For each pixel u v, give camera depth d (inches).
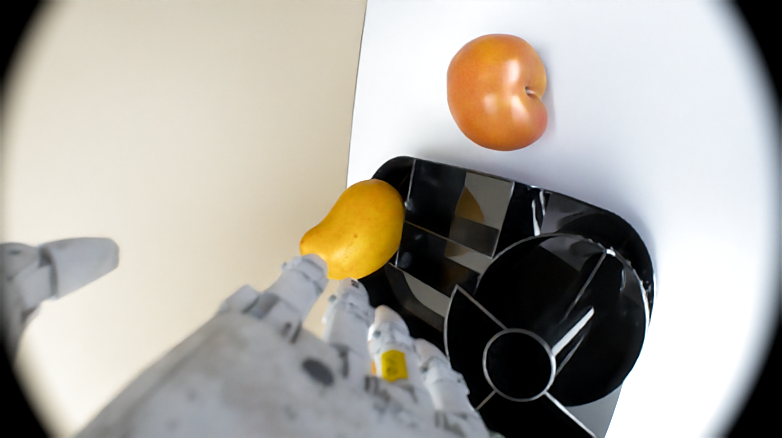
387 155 14.48
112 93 8.43
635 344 5.32
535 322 5.17
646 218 6.07
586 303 6.35
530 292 7.43
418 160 10.09
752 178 3.44
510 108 6.84
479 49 6.90
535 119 7.13
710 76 4.04
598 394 4.20
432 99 12.20
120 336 9.65
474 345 7.55
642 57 5.61
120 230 9.67
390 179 12.25
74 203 7.93
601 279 6.33
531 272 8.00
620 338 5.69
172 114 10.64
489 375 5.19
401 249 10.71
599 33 6.54
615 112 6.62
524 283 7.81
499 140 7.55
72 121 7.32
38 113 6.03
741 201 3.72
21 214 6.01
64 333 7.47
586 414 3.70
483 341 7.82
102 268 2.15
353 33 15.83
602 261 5.10
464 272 10.23
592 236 5.81
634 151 6.28
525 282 7.88
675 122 5.15
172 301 11.61
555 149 8.29
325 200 16.55
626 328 5.60
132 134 9.52
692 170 4.88
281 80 13.78
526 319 5.65
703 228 4.65
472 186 9.98
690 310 4.75
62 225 7.56
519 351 5.95
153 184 10.58
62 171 7.34
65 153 7.33
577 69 7.38
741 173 3.69
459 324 7.31
